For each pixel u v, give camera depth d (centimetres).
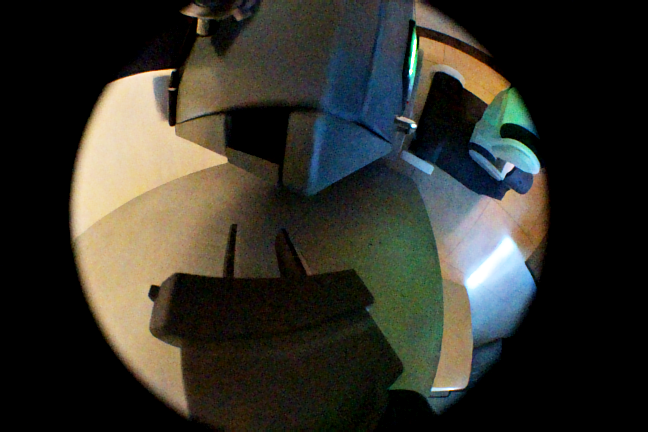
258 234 17.6
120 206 12.6
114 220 9.6
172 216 16.0
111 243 6.8
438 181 60.5
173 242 12.7
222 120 5.7
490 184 29.8
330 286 5.9
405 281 14.6
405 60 6.9
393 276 15.2
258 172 5.6
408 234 23.5
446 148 40.9
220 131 6.3
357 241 19.7
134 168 14.7
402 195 40.2
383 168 68.6
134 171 15.0
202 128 7.8
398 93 10.2
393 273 15.6
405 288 13.7
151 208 15.7
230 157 6.6
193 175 28.4
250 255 14.8
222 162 38.2
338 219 23.3
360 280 6.9
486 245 45.6
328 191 31.6
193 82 6.5
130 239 9.6
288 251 9.2
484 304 46.3
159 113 14.5
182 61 6.1
